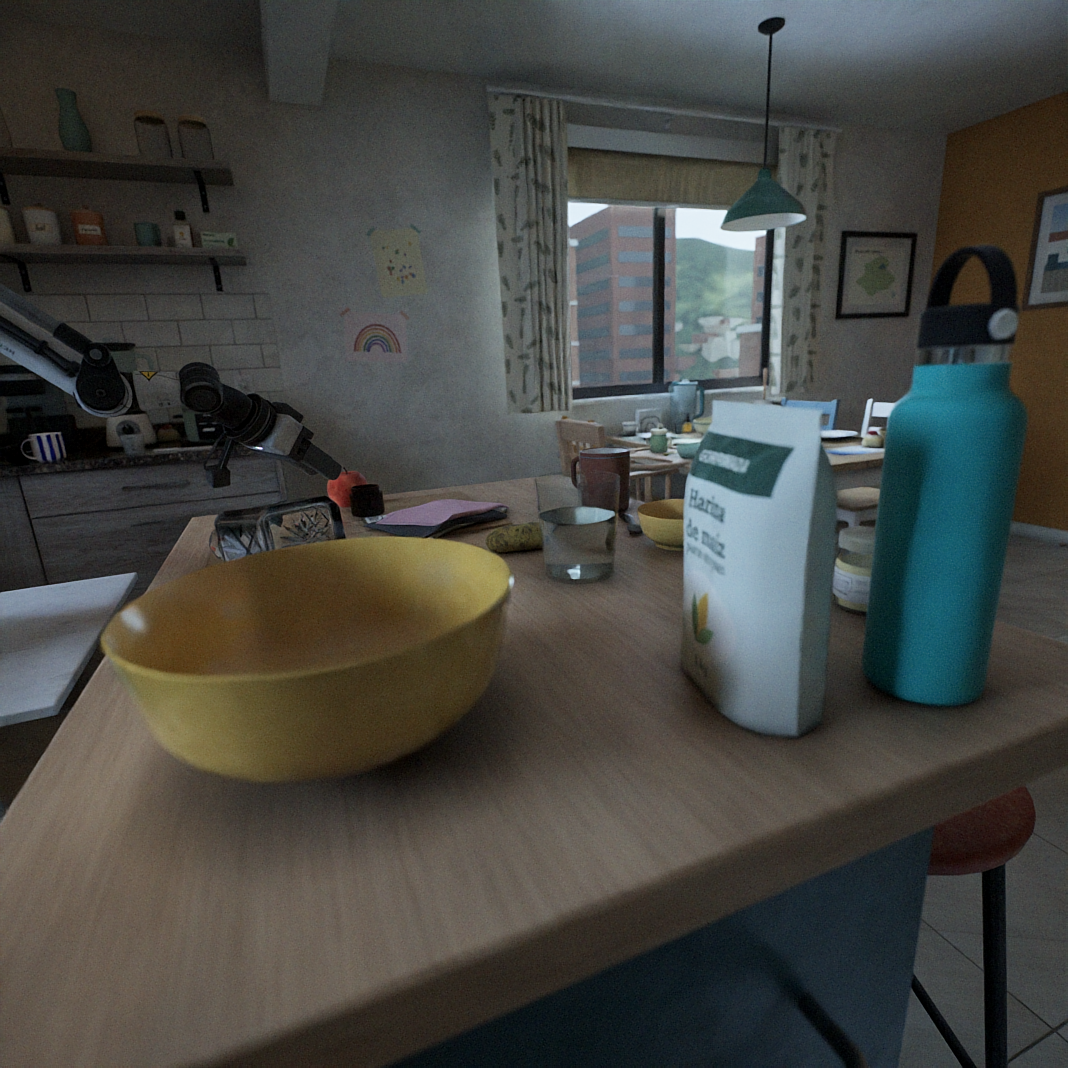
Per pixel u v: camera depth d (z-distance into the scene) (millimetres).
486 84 2768
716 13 2345
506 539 777
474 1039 287
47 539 2047
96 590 885
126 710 453
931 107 3369
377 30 2345
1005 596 2852
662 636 531
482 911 270
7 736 2103
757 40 2561
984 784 366
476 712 427
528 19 2322
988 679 437
